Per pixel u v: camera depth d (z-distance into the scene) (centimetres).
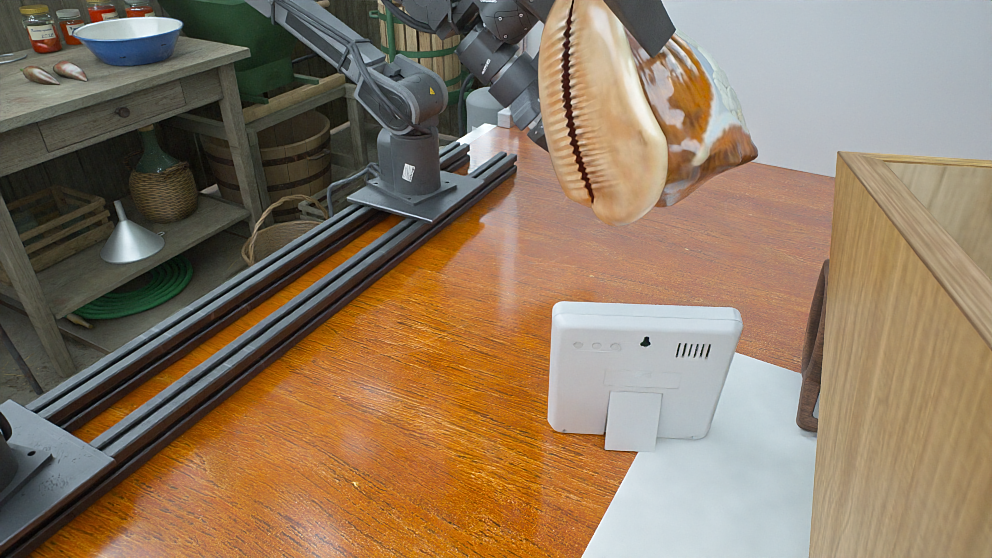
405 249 82.0
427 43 265.2
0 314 218.6
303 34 84.0
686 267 81.2
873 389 30.1
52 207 237.5
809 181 102.6
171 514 50.7
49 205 222.9
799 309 73.9
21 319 216.3
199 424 58.6
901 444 27.3
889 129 97.0
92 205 212.2
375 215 89.6
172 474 54.0
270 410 60.2
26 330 211.4
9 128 157.5
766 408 60.5
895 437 27.9
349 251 84.0
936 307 23.5
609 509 51.2
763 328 70.9
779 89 101.6
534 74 74.7
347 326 70.8
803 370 61.1
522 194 98.1
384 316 72.3
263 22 238.4
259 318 71.9
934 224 26.2
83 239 212.3
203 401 59.3
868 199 29.3
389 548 48.4
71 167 239.7
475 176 96.7
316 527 49.8
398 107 80.6
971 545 22.0
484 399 61.5
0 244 166.8
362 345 68.1
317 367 65.2
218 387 59.8
